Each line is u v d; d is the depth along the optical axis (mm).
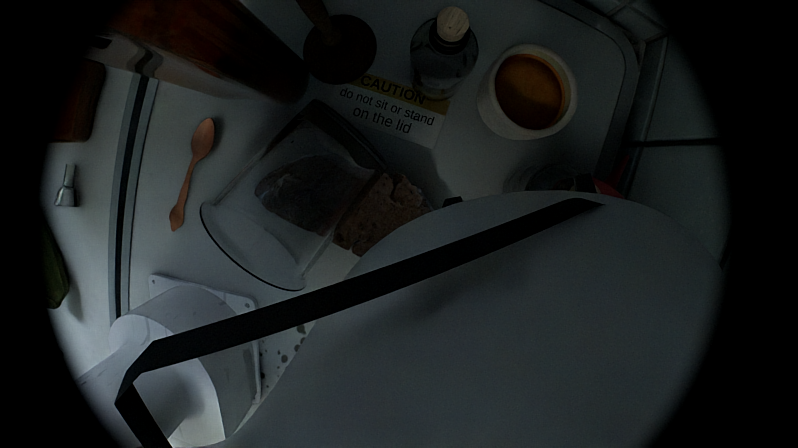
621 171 196
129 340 201
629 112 227
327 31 181
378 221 232
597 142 223
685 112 158
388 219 232
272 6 220
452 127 231
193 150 244
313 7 146
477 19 212
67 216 276
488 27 213
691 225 139
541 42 211
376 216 231
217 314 249
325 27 174
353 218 231
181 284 269
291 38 225
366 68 224
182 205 257
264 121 240
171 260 272
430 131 232
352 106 232
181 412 190
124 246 273
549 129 171
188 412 203
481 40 215
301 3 140
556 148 227
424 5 213
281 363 284
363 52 216
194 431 221
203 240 265
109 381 150
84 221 275
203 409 213
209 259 268
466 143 232
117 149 252
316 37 214
